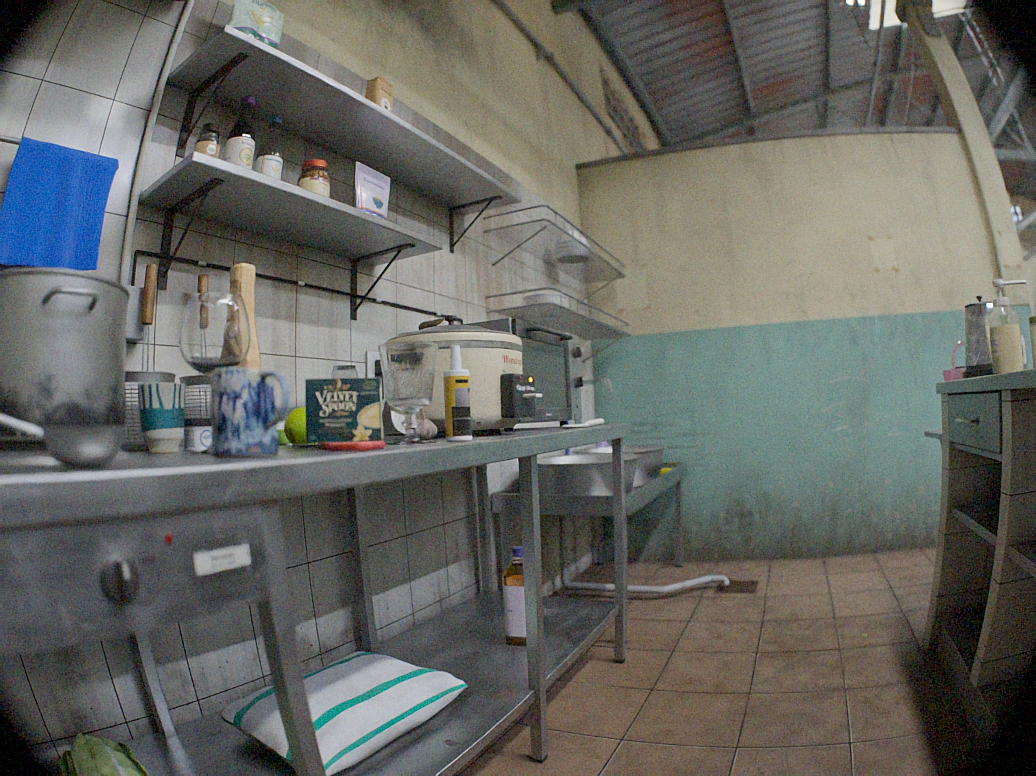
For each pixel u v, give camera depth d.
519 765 1.097
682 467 2.703
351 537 1.366
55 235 0.658
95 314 0.488
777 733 1.057
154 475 0.412
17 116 0.570
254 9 0.951
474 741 0.898
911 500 2.296
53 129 0.659
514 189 2.425
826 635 1.573
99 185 0.736
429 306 1.801
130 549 0.386
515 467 2.260
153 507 0.406
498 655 1.334
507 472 2.197
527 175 2.589
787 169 2.646
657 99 5.389
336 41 1.405
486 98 2.262
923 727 0.831
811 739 0.981
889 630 1.453
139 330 0.857
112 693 0.707
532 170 2.648
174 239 0.969
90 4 0.645
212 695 0.927
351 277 1.470
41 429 0.352
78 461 0.367
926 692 0.981
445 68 1.966
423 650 1.371
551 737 1.227
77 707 0.621
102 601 0.347
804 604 1.919
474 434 1.327
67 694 0.611
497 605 1.753
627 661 1.679
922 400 2.292
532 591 1.130
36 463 0.405
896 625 1.472
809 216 2.598
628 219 3.085
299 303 1.301
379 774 0.765
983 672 0.735
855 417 2.479
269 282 1.214
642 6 3.826
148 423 0.668
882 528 2.368
